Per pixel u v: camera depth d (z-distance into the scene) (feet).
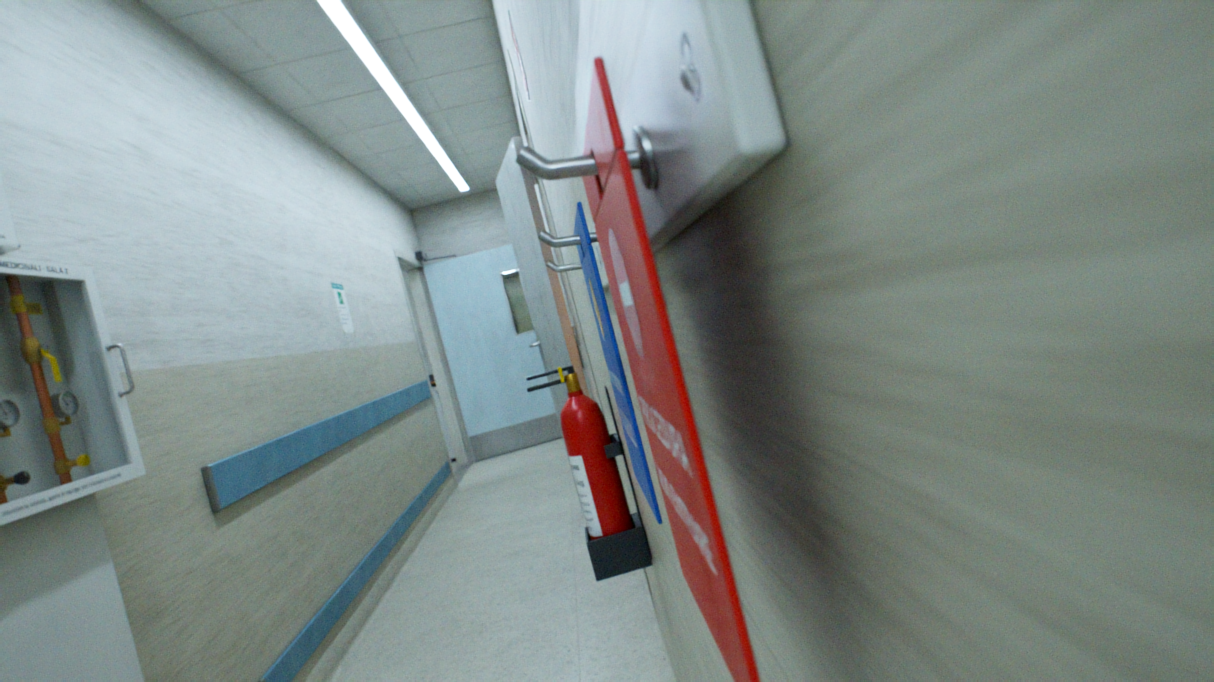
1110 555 0.298
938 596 0.478
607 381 4.930
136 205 7.374
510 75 11.401
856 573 0.639
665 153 0.796
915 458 0.459
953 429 0.401
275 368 9.798
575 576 10.410
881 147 0.399
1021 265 0.306
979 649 0.438
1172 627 0.274
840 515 0.642
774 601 1.052
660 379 0.774
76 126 6.706
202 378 7.795
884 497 0.528
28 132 6.023
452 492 18.987
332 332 12.641
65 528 4.971
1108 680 0.321
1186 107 0.213
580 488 5.268
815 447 0.663
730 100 0.526
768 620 1.143
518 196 11.907
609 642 8.015
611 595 9.355
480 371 23.469
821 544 0.727
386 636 9.942
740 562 1.272
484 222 24.309
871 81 0.390
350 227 15.726
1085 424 0.292
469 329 23.464
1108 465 0.285
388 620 10.566
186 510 6.856
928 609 0.500
